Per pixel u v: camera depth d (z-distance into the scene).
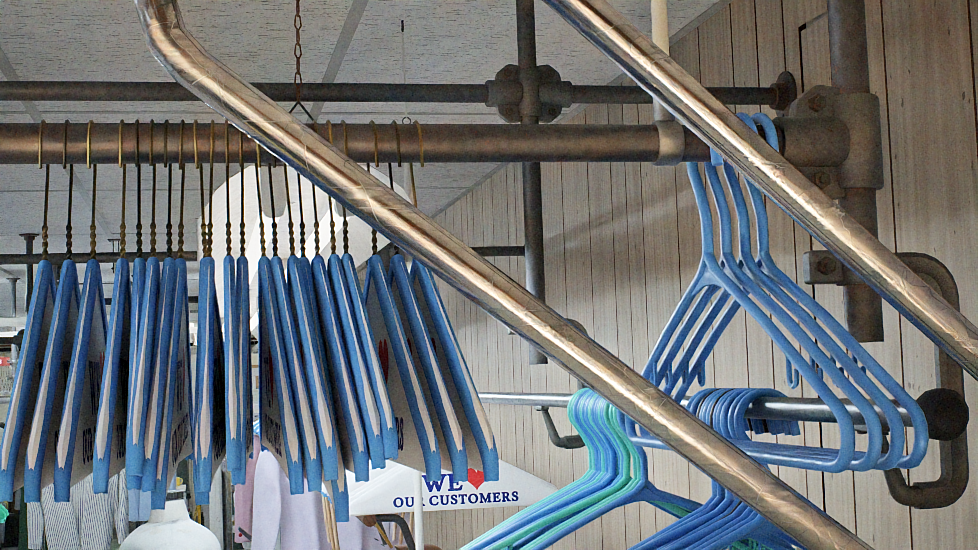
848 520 1.892
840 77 0.995
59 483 0.669
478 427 0.732
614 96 1.998
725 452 0.714
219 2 2.168
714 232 2.368
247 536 8.581
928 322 0.747
